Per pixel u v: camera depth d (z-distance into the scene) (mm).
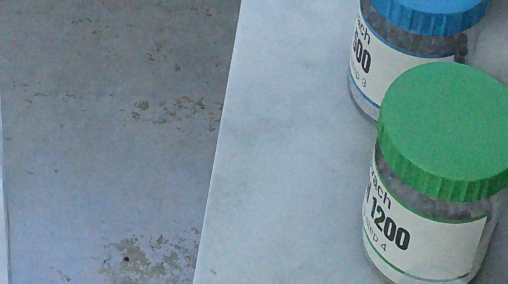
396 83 644
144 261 1790
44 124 1940
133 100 1986
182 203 1862
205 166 1911
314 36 800
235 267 681
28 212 1830
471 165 612
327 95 768
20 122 1939
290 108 759
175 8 2128
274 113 755
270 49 790
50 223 1820
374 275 684
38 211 1833
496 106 639
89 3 2119
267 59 784
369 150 742
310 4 819
